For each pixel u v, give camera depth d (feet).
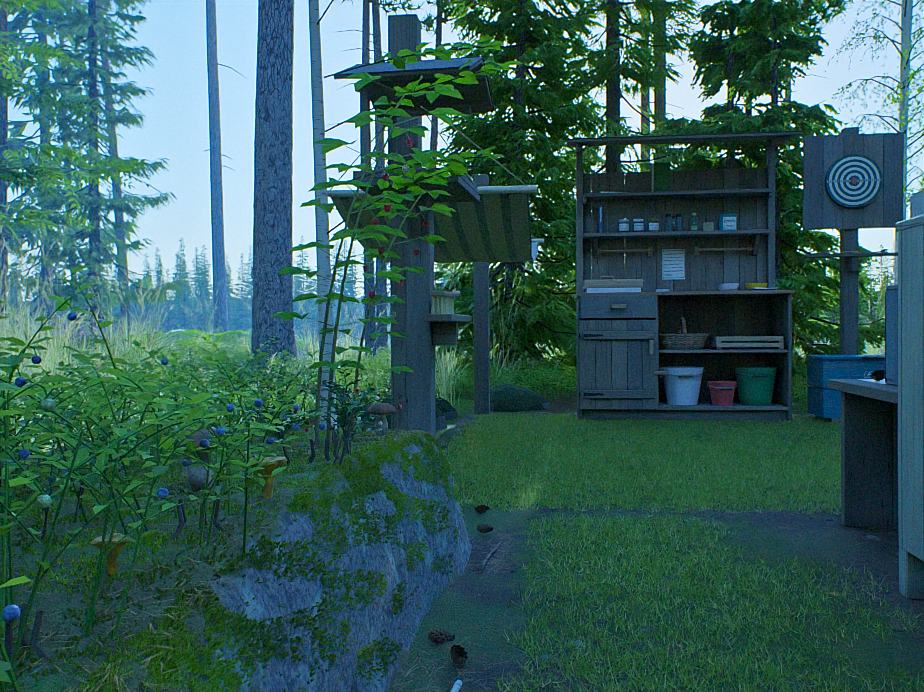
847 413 8.441
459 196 8.855
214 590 3.149
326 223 7.461
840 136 18.725
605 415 18.296
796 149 23.610
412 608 5.659
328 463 5.103
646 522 8.464
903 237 6.239
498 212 11.937
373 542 5.004
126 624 2.795
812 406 18.343
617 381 18.092
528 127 28.944
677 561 7.241
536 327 28.788
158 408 2.987
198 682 2.701
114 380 3.005
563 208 28.901
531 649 5.282
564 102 33.277
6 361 2.831
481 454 13.228
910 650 5.260
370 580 4.772
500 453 13.421
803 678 4.794
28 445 2.693
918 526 6.022
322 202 7.447
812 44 23.796
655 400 18.016
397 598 5.219
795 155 23.641
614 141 18.295
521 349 31.699
